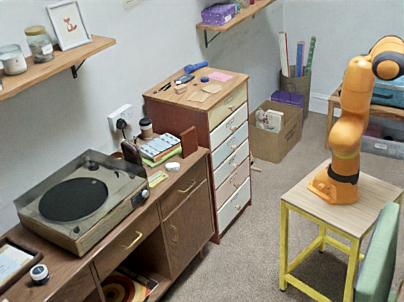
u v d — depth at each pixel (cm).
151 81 235.9
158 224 197.7
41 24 171.6
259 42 329.3
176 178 198.8
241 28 301.7
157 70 237.8
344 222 179.0
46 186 194.1
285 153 328.2
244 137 252.2
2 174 174.0
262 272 241.2
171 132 231.2
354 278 186.8
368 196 190.7
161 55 237.4
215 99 215.9
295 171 313.0
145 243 215.5
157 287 217.8
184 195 209.7
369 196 190.7
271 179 307.7
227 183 248.9
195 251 233.7
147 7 218.9
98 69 202.2
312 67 361.4
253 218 276.9
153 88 231.9
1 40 159.5
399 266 237.0
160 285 218.7
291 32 355.5
